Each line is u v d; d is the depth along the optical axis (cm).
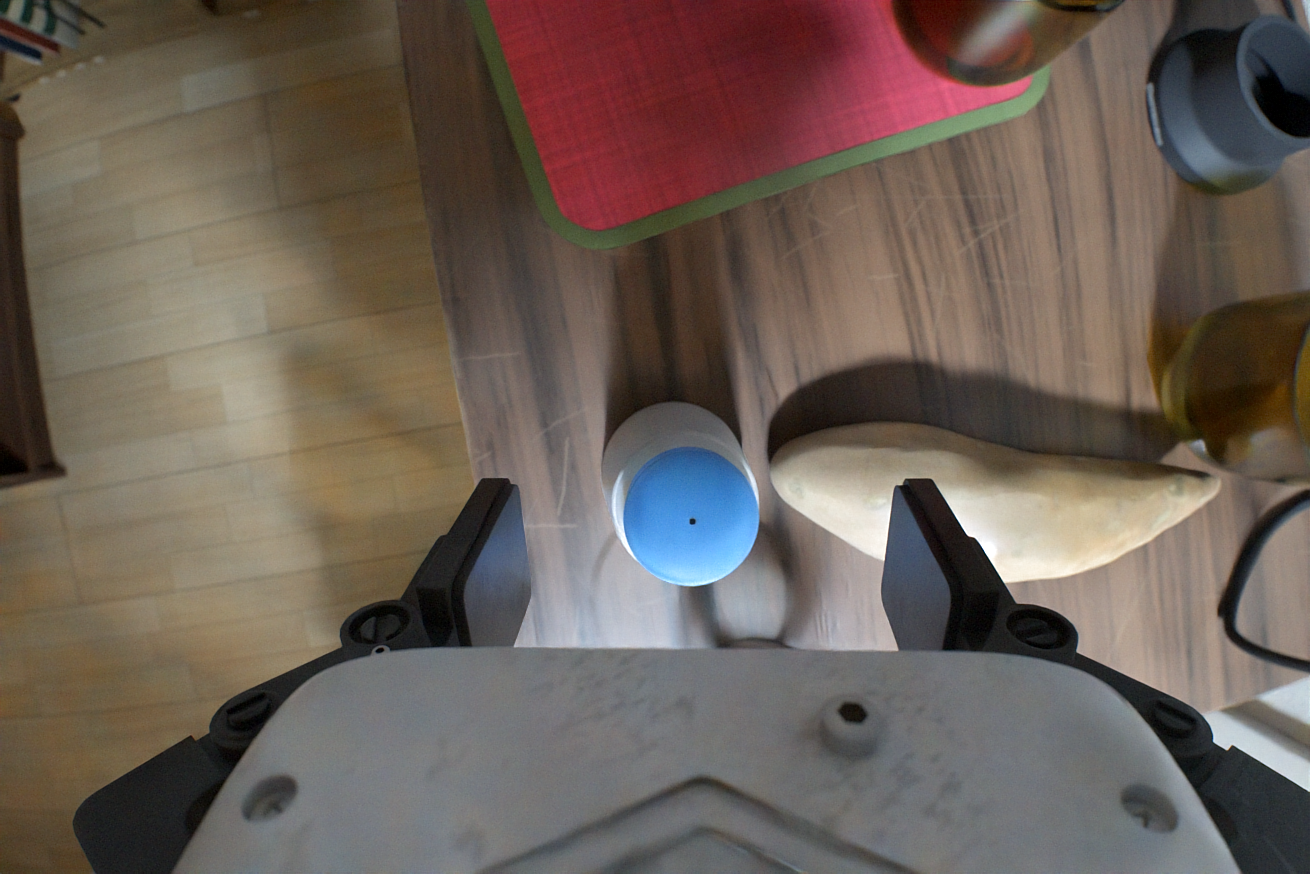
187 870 5.5
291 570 115.9
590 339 29.4
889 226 29.8
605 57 28.5
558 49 28.4
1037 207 30.1
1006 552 25.4
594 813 5.9
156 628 115.2
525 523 29.7
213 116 110.6
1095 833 5.6
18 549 112.8
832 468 26.4
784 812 5.9
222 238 112.0
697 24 28.6
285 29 110.4
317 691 7.4
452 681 7.5
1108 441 30.9
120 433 112.9
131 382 112.5
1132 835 5.6
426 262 114.2
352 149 112.4
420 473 116.2
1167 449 31.1
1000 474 25.7
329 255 113.2
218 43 109.8
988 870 5.3
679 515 18.9
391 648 10.0
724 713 7.0
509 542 13.8
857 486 25.8
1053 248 30.2
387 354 114.7
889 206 29.7
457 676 7.5
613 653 7.8
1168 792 6.0
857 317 29.9
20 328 107.5
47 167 109.2
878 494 25.5
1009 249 30.1
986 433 30.5
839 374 30.0
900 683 7.3
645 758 6.5
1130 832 5.6
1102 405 30.8
